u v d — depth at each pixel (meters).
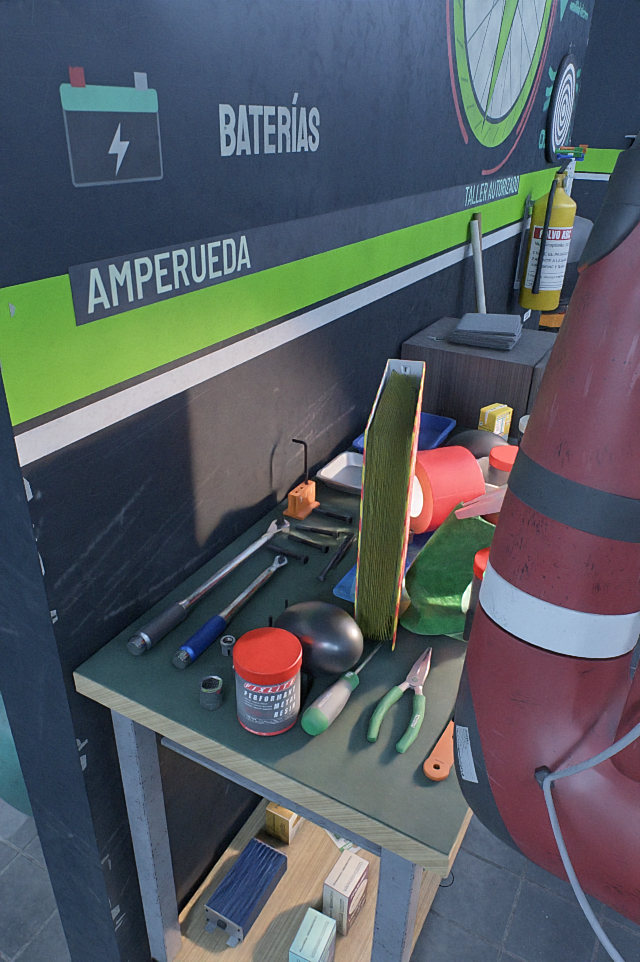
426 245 1.578
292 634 0.783
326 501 1.247
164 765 1.119
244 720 0.774
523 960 1.372
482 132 1.725
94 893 1.087
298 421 1.237
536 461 0.422
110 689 0.835
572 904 1.473
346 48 1.076
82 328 0.745
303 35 0.969
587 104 4.326
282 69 0.945
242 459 1.100
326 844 1.368
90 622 0.874
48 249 0.683
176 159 0.809
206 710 0.805
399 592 0.855
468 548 0.945
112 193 0.737
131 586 0.929
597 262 0.383
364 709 0.812
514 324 1.578
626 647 0.438
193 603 0.955
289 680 0.746
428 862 0.670
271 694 0.743
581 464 0.398
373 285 1.377
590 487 0.399
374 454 0.786
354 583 1.027
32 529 0.754
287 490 1.265
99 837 1.007
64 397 0.747
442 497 1.081
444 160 1.550
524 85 1.938
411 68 1.292
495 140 1.831
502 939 1.406
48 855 1.117
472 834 1.610
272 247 1.027
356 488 1.234
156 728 0.815
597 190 4.488
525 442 0.437
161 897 1.084
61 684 0.864
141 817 0.992
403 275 1.501
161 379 0.880
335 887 1.176
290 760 0.745
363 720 0.797
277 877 1.283
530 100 2.027
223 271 0.937
